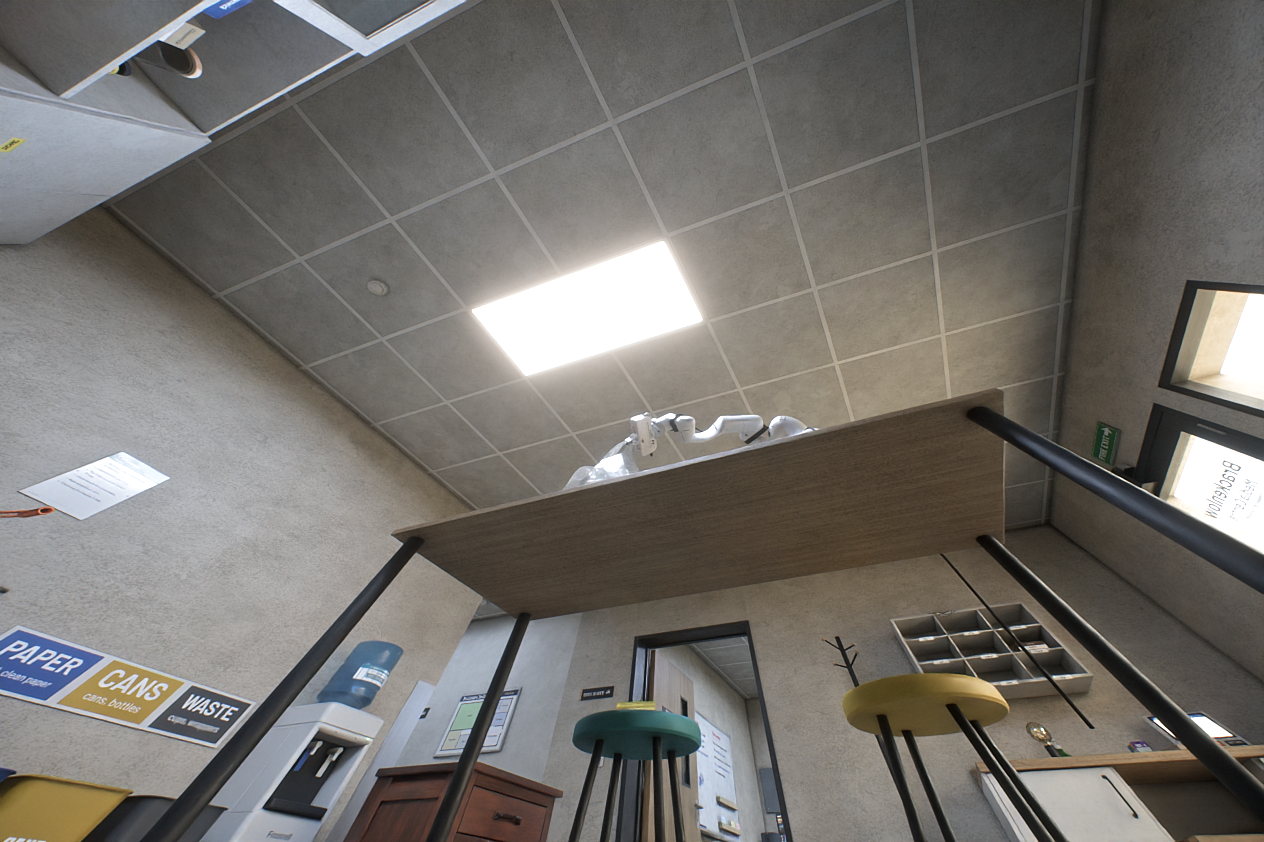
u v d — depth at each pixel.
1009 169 1.755
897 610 2.986
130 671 1.408
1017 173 1.764
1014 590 2.846
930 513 0.877
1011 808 1.659
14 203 1.347
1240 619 2.013
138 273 1.915
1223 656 2.191
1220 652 2.209
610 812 0.938
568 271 2.051
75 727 1.271
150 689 1.430
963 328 2.209
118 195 1.868
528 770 2.813
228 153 1.761
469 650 3.995
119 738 1.334
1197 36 1.259
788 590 3.438
